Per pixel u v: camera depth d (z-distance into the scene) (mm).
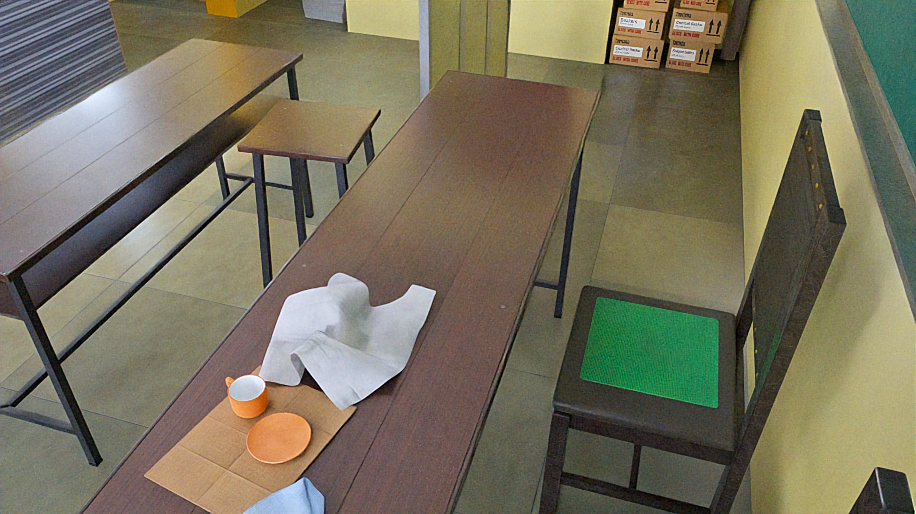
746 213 3240
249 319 1336
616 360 1861
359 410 1164
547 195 1710
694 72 4702
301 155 2068
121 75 4478
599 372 1825
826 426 1543
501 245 1542
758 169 3143
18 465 2139
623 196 3438
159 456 1084
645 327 1966
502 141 1928
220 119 2369
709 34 4526
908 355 1193
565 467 2172
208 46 2854
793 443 1769
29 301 1778
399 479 1060
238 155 3686
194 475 1053
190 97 2467
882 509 812
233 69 2672
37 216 1864
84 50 4163
